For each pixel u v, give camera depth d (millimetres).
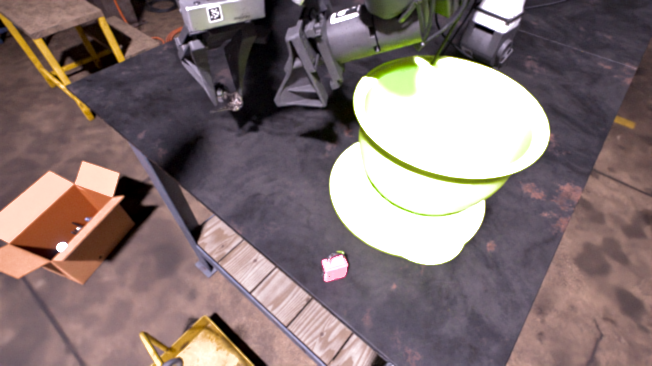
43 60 2234
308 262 450
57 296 1259
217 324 1210
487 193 404
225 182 533
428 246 458
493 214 507
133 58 748
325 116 640
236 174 544
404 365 375
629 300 1306
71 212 1366
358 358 943
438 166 545
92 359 1130
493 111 485
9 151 1714
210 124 617
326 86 701
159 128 607
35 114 1896
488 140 503
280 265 446
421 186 390
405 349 385
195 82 698
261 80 708
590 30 884
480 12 560
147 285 1294
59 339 1167
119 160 1694
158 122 617
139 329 1193
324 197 519
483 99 491
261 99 668
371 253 461
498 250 469
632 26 904
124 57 1836
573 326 1239
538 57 794
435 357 381
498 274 446
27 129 1818
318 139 600
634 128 1951
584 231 1499
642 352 1189
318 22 381
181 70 723
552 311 1271
